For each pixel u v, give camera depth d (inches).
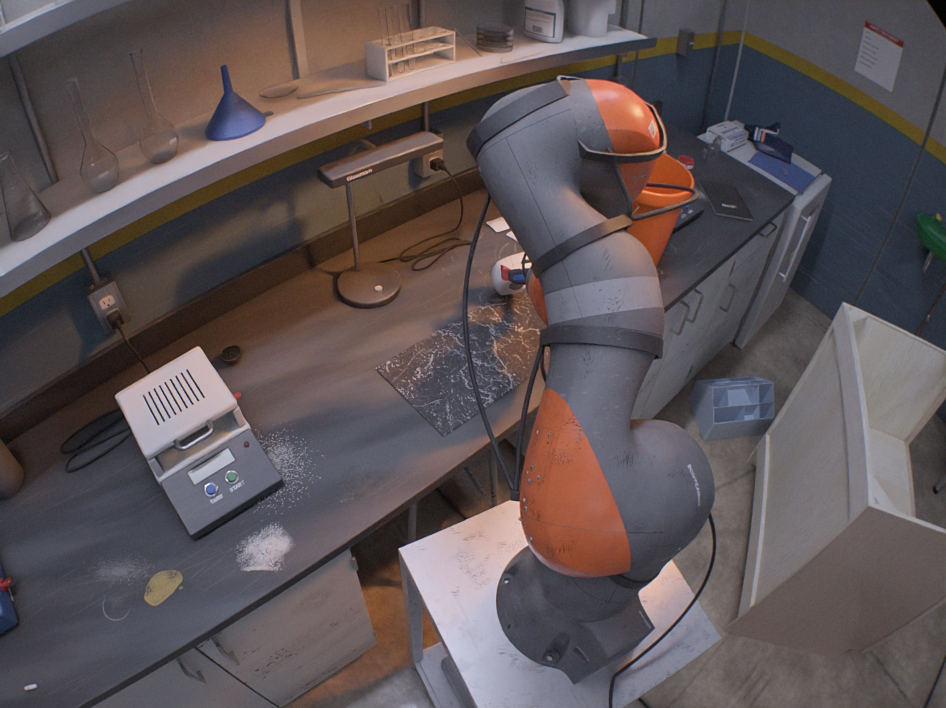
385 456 44.28
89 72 33.43
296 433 46.04
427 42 43.79
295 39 41.61
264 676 50.02
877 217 79.34
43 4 27.58
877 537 39.77
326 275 58.25
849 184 81.87
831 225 90.32
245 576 38.38
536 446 24.05
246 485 41.47
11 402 45.27
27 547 39.64
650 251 53.23
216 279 53.27
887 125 67.52
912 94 59.07
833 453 50.16
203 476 41.02
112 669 33.61
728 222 62.95
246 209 50.56
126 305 48.34
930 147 61.11
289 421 46.83
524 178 23.15
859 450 42.96
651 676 31.56
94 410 48.60
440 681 59.54
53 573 38.26
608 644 28.13
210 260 51.50
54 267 41.29
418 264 58.59
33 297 41.42
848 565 44.37
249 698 51.71
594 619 28.80
